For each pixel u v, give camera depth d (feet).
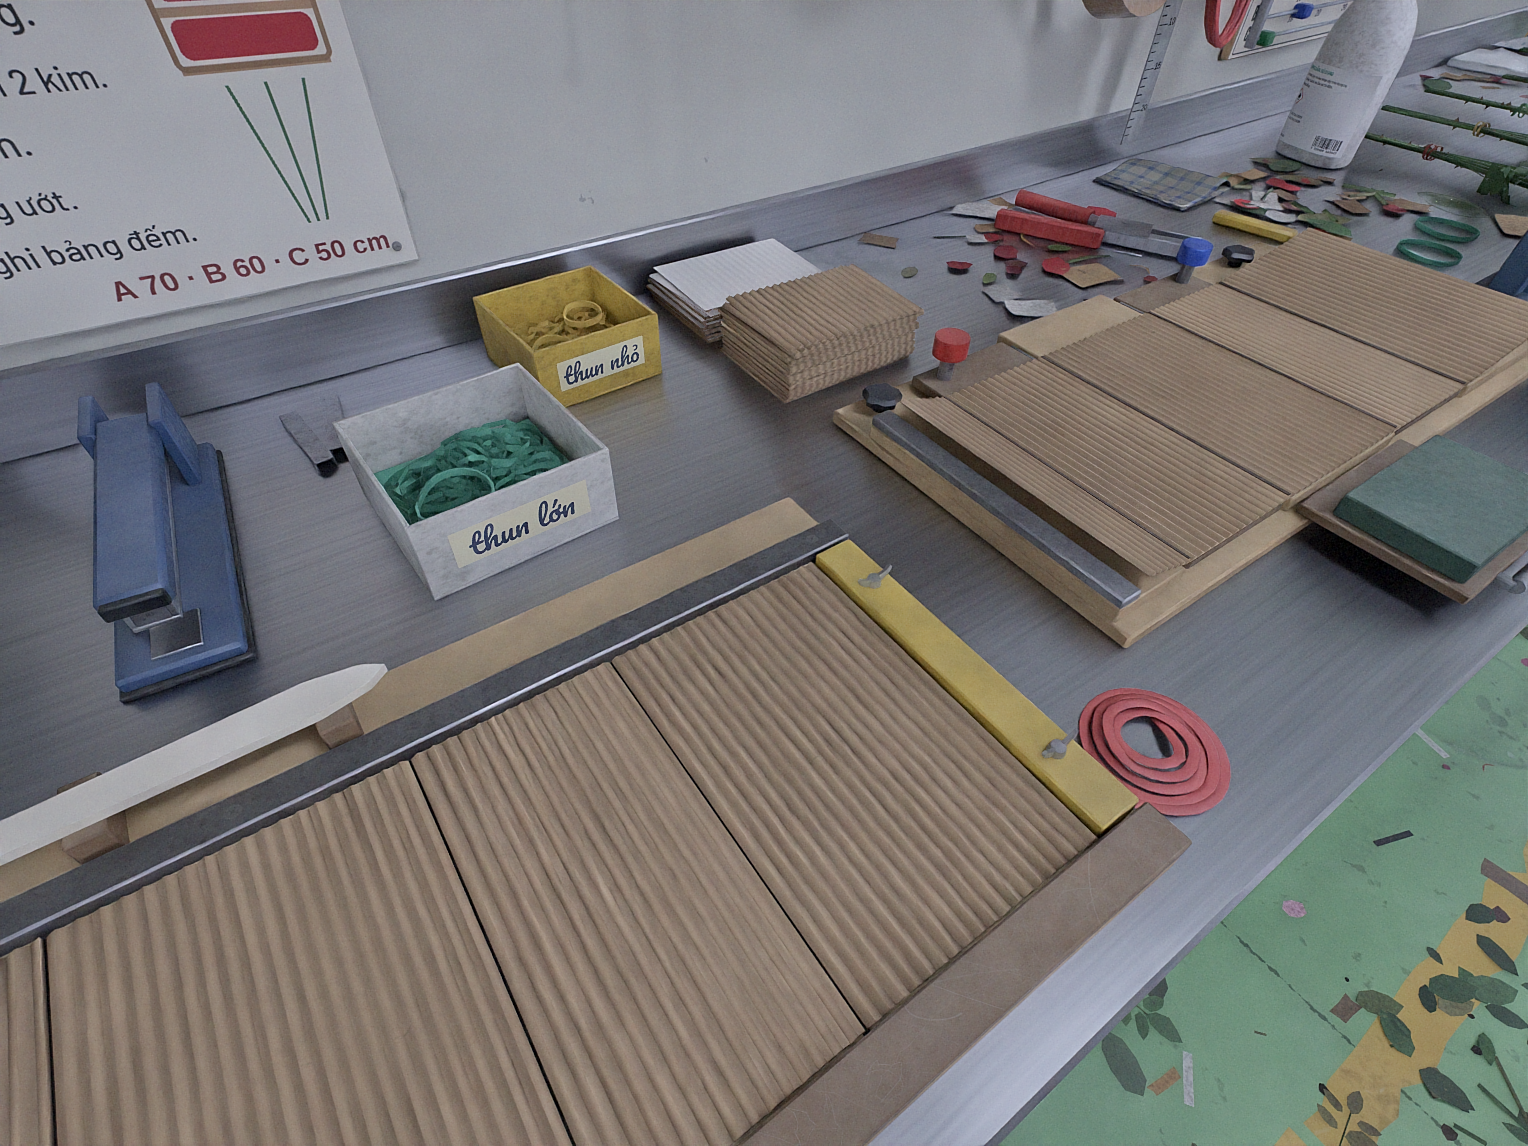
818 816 1.225
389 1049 0.991
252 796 1.202
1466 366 2.176
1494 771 4.638
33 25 1.516
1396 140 3.649
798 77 2.487
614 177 2.334
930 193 3.038
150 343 1.890
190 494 1.743
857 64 2.582
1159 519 1.713
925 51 2.704
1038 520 1.668
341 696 1.279
